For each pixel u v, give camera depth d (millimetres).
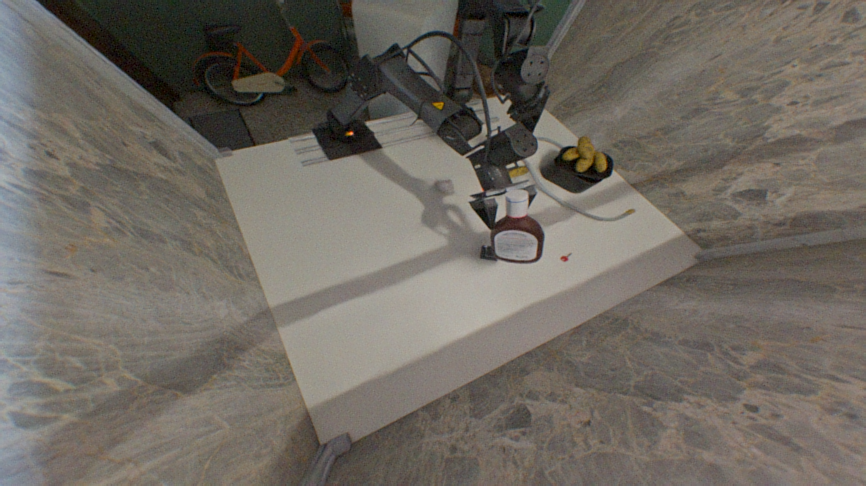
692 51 615
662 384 339
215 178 722
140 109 554
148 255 368
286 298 626
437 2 1221
